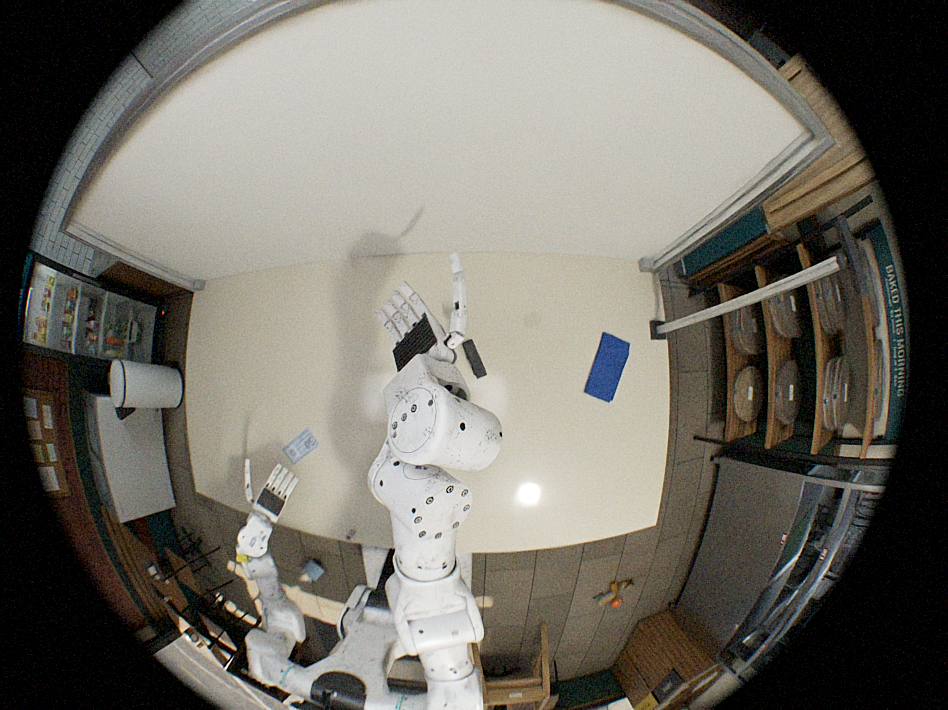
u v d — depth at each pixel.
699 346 1.564
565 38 0.185
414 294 0.460
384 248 0.806
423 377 0.291
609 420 0.774
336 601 1.373
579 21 0.152
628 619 1.275
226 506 1.474
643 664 0.819
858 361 0.337
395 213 0.625
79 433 0.612
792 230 0.715
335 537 0.739
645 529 1.411
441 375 0.322
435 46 0.214
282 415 0.795
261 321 0.837
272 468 0.772
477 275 0.838
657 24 0.112
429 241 0.777
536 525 0.737
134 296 1.223
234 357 0.824
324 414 0.794
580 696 0.858
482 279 0.836
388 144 0.399
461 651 0.278
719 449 1.458
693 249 0.618
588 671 1.165
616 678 0.961
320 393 0.803
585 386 0.784
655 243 0.703
